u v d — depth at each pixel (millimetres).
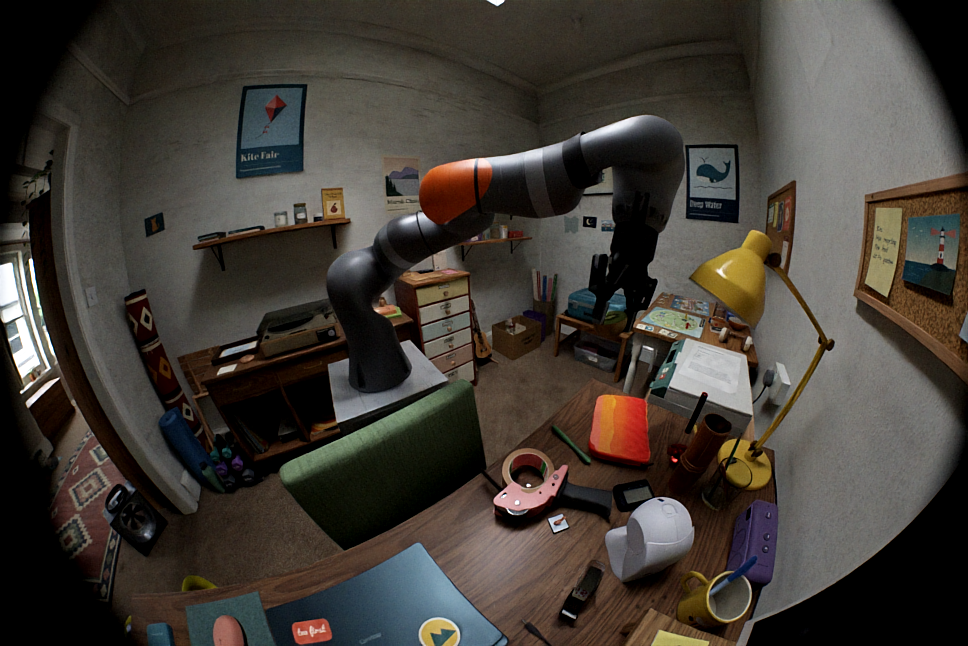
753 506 181
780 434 330
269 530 574
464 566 256
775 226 698
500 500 333
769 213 806
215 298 884
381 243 556
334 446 308
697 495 299
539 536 304
